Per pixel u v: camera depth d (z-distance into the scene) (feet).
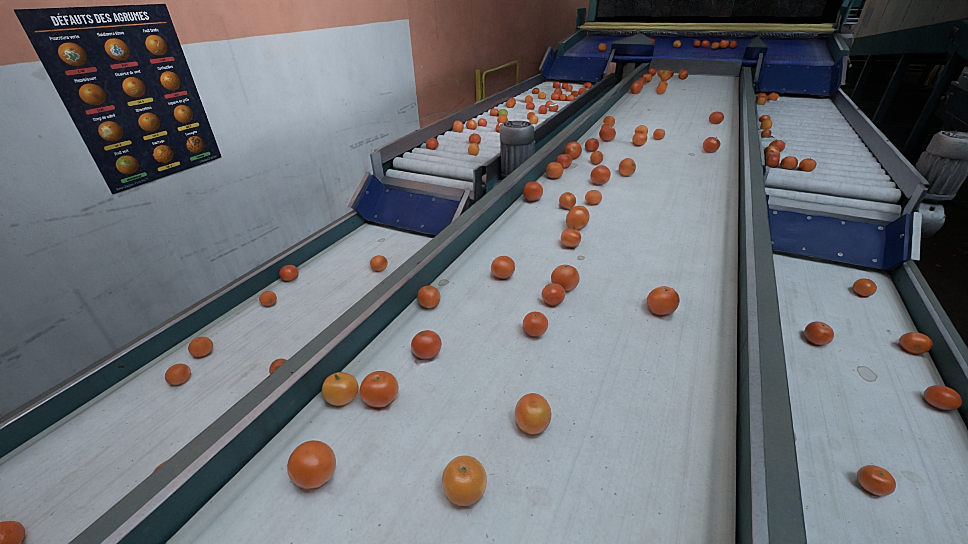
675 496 1.786
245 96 7.561
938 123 20.712
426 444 2.015
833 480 2.815
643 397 2.217
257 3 7.378
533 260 3.349
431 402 2.219
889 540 2.508
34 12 5.034
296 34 8.181
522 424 1.987
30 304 5.606
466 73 14.054
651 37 11.895
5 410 5.622
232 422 1.935
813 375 3.565
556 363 2.430
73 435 3.228
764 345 2.271
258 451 2.015
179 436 3.201
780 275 4.782
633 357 2.456
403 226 5.762
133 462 3.031
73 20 5.348
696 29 10.801
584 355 2.478
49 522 2.696
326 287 4.774
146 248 6.691
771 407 1.941
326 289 4.742
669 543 1.637
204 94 6.942
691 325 2.675
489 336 2.630
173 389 3.585
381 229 5.905
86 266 6.053
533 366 2.414
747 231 3.289
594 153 5.035
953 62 11.444
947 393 3.168
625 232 3.695
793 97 9.118
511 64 16.350
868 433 3.100
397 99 11.251
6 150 5.095
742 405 2.104
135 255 6.575
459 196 5.655
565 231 3.438
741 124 6.162
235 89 7.374
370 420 2.134
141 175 6.391
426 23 11.614
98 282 6.225
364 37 9.737
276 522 1.733
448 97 13.415
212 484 1.826
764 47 9.411
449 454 1.969
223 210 7.673
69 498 2.822
